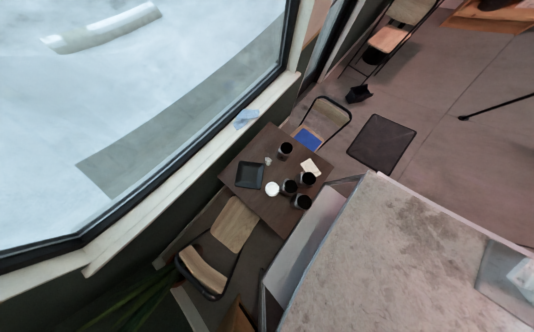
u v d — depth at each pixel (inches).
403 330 26.47
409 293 27.85
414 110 77.76
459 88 81.19
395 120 76.01
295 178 35.94
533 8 87.73
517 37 89.36
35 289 23.08
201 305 51.11
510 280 28.80
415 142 71.55
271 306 50.68
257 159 38.49
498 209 61.97
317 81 85.68
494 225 60.17
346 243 29.95
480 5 90.34
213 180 46.03
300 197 28.41
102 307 38.27
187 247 32.46
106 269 32.30
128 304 41.03
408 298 27.64
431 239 30.60
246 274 53.42
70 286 27.83
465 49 89.27
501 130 72.78
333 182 50.73
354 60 91.35
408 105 78.93
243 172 36.86
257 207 34.14
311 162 38.04
